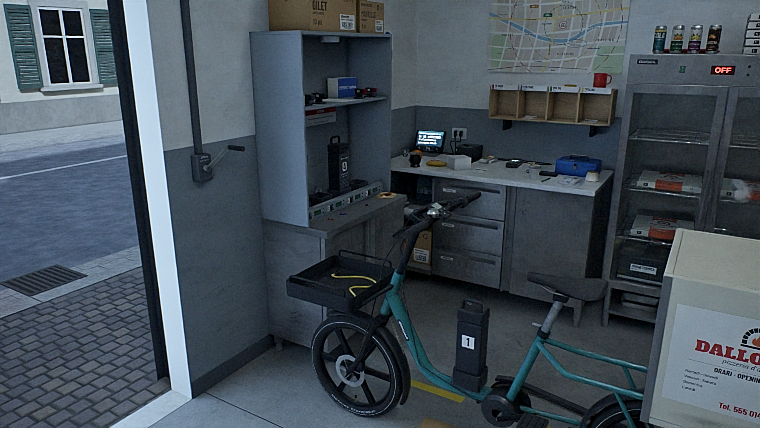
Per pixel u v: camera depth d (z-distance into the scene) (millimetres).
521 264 3463
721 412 1520
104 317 3560
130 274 4242
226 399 2726
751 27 2737
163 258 2561
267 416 2600
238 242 2846
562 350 3168
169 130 2381
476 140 4096
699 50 2874
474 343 2129
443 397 2742
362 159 3508
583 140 3694
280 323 3083
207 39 2481
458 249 3675
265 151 2813
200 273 2656
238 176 2775
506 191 3404
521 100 3734
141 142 2433
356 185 3368
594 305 3724
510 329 3407
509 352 3149
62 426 2529
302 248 2851
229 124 2671
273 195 2860
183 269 2563
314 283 2296
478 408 2658
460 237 3645
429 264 3913
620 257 3280
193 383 2715
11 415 2602
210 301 2740
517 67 3791
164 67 2312
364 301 2288
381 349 2407
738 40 3112
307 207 2762
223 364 2877
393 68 3911
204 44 2471
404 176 4206
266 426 2531
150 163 2436
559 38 3602
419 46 4149
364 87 3368
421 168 3694
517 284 3512
